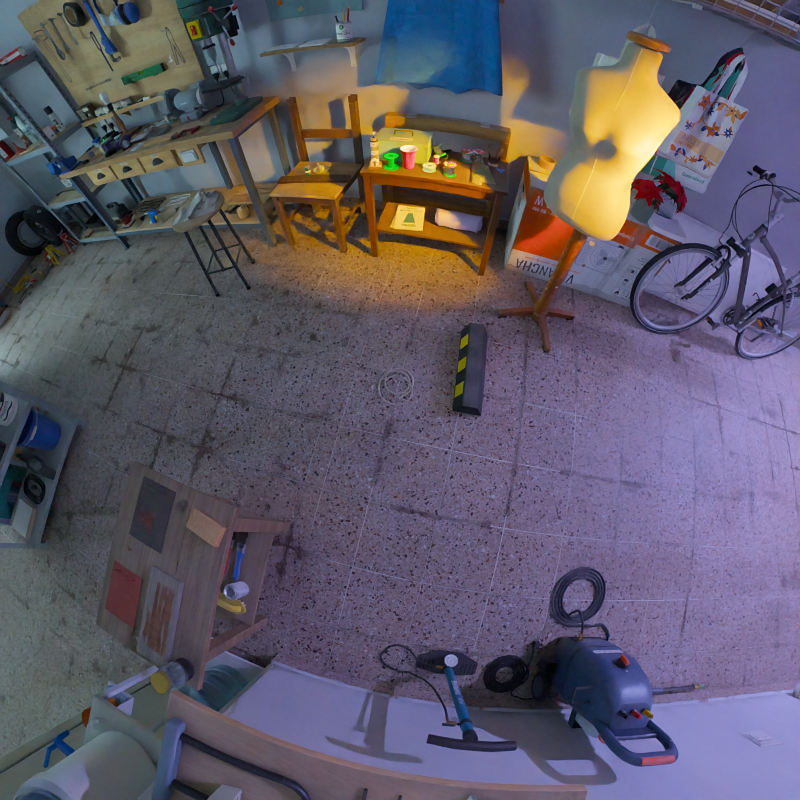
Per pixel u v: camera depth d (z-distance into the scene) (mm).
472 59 954
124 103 1201
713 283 1550
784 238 1096
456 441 1491
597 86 595
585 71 596
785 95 599
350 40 933
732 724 635
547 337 1628
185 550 747
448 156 1386
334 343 1687
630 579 1199
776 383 1563
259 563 1141
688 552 1211
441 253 1914
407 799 318
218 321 1771
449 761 616
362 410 1553
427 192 1894
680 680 949
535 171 1347
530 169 1348
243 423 1537
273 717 678
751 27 477
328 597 1241
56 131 1285
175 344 1726
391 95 1285
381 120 1446
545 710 922
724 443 1419
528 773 559
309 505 1394
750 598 1055
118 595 673
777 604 1010
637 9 609
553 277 1409
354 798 319
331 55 1088
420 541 1332
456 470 1443
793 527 1167
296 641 1157
